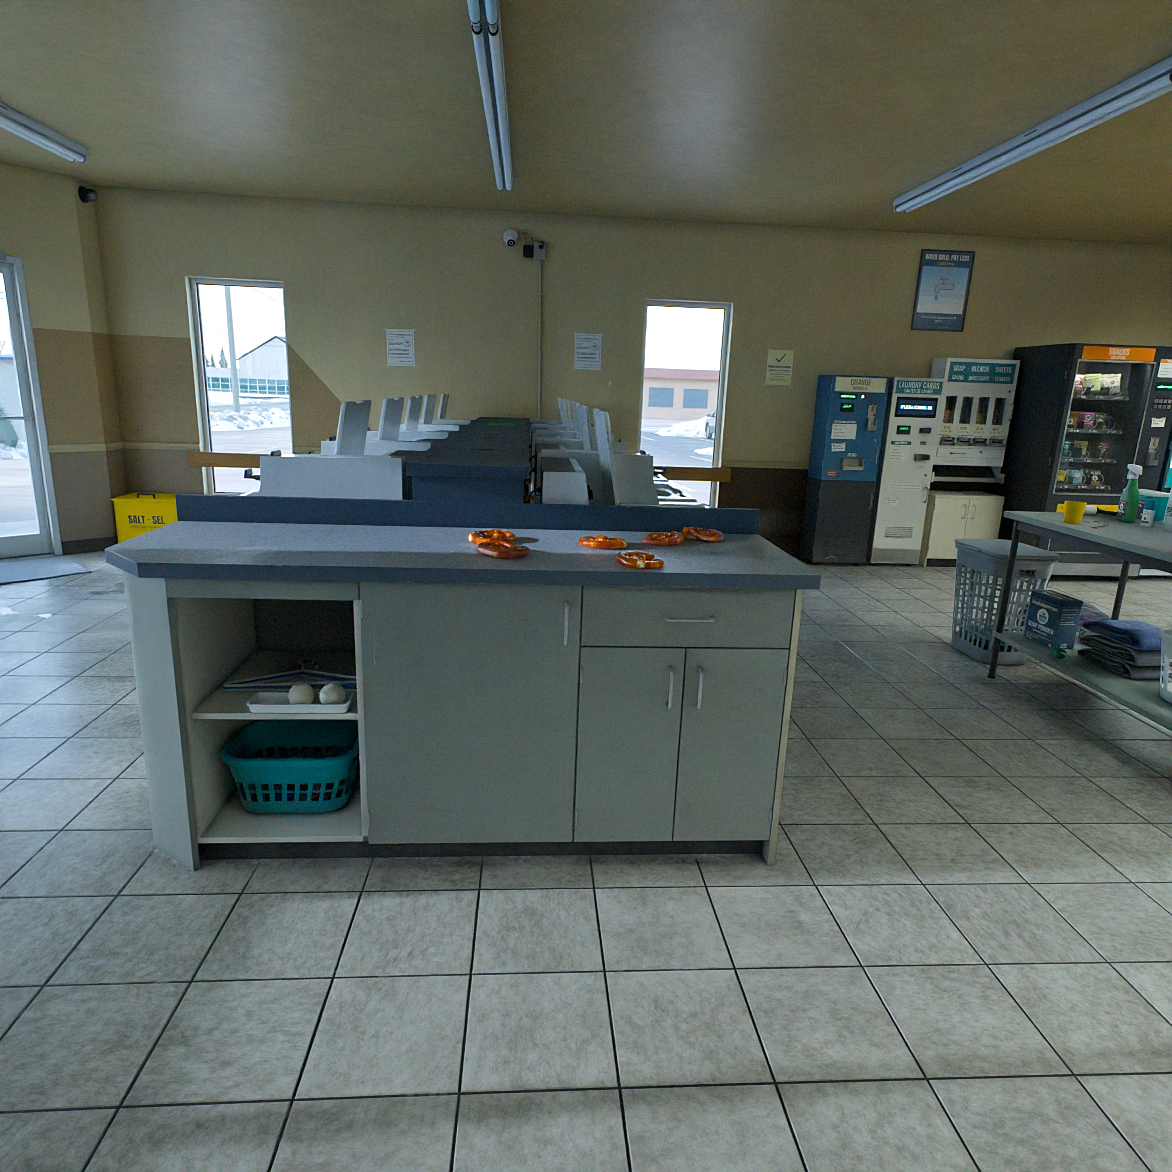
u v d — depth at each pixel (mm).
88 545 6018
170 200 5826
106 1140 1439
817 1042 1710
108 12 2962
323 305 6080
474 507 2577
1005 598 3901
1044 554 4053
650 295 6235
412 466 2517
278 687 2302
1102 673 3407
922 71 3202
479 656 2115
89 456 5913
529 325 6226
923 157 4326
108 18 3012
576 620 2109
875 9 2708
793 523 6791
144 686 2174
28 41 3259
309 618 2634
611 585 2055
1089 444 6525
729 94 3513
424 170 4956
